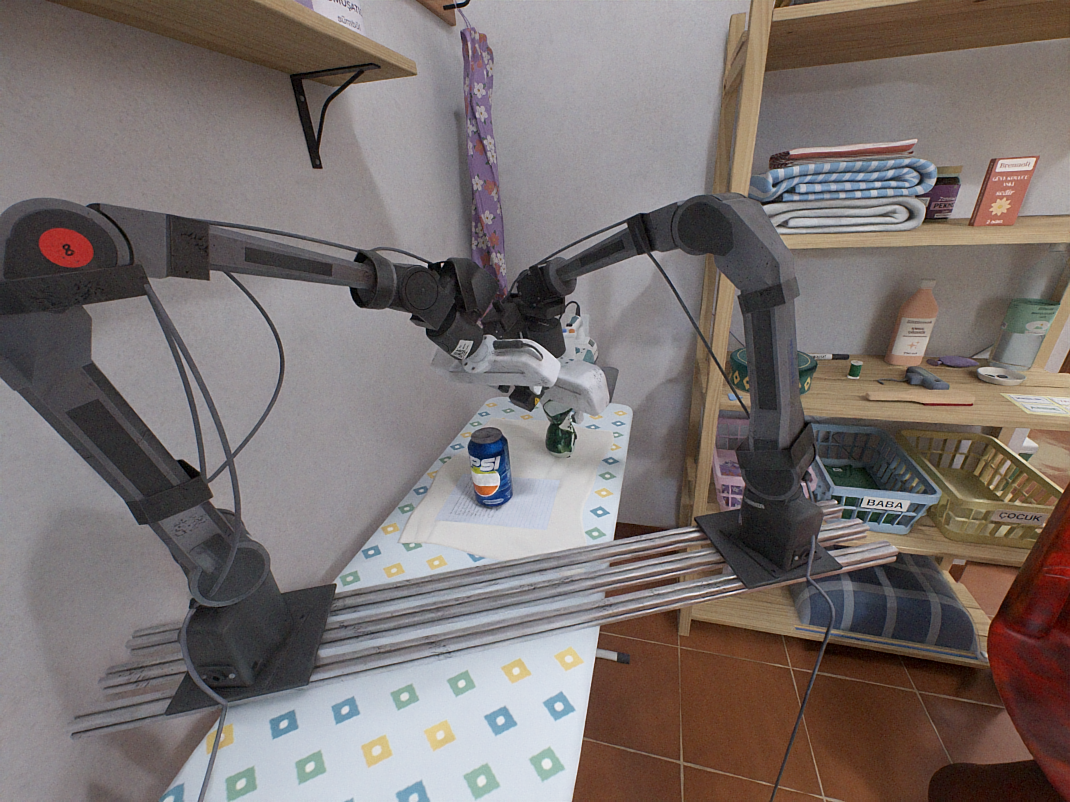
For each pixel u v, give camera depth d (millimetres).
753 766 1122
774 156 1079
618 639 1458
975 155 1094
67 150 439
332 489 835
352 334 863
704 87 1166
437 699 437
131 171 492
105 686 453
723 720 1222
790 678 1315
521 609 527
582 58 1204
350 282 437
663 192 1295
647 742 1183
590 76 1217
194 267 330
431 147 1107
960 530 1123
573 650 477
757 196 1013
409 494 747
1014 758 1109
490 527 661
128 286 300
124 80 481
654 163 1269
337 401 834
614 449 843
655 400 1586
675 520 1792
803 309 1339
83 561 471
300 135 713
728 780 1098
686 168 1255
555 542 625
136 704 430
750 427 497
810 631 1336
